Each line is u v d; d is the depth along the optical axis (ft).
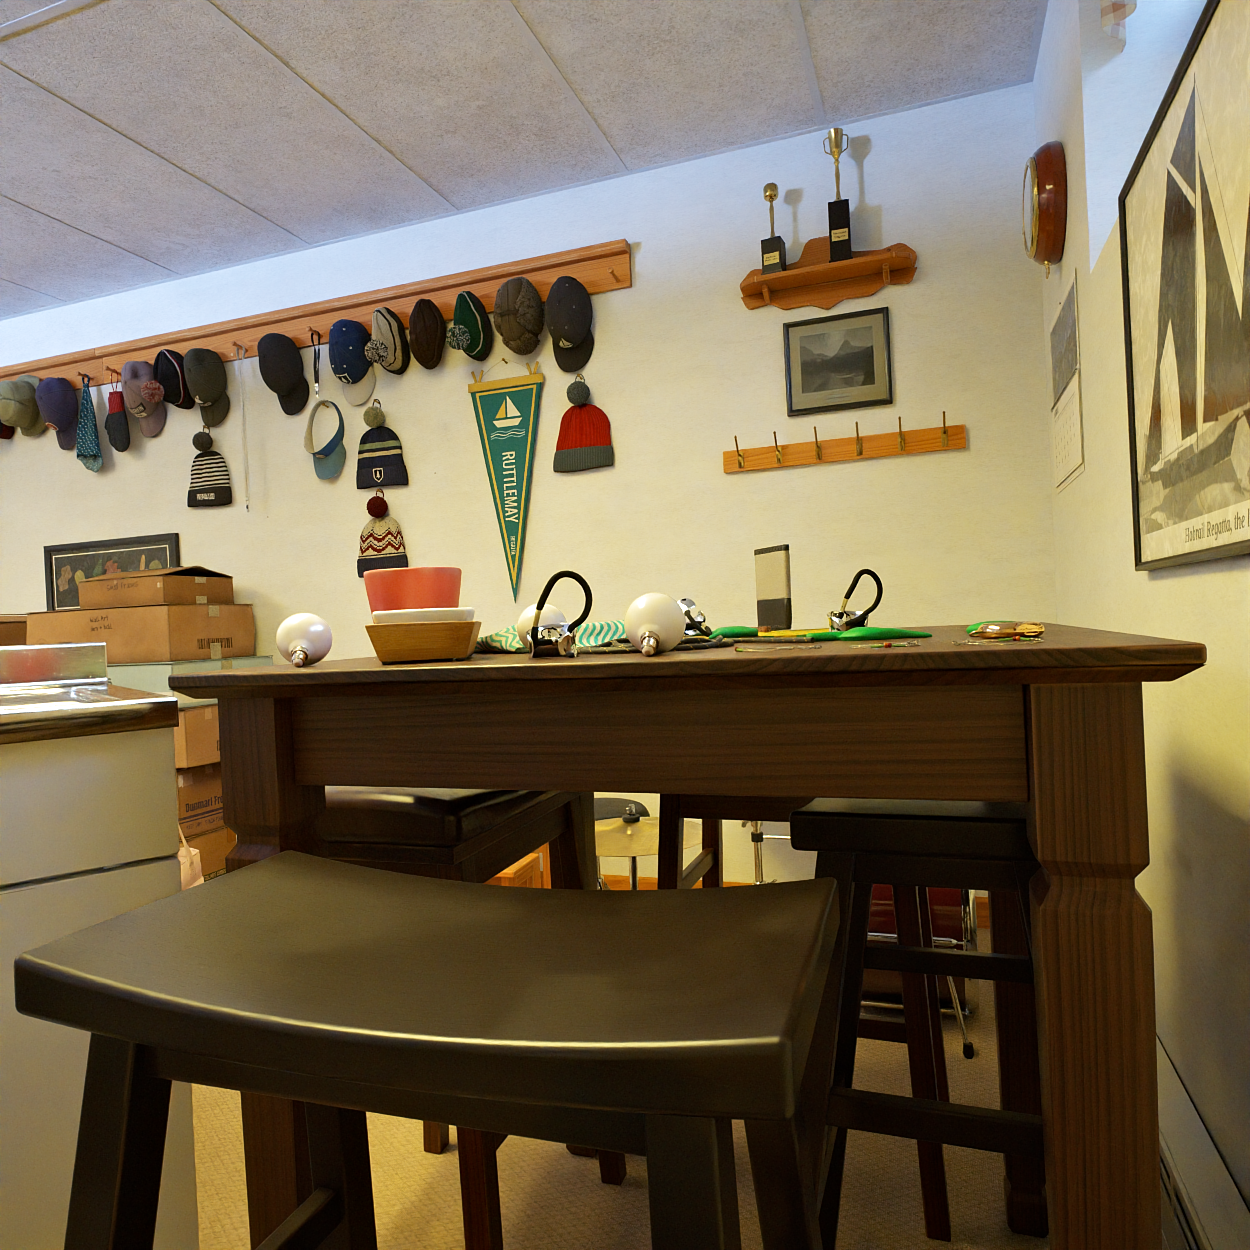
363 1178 2.306
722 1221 1.238
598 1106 1.250
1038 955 1.924
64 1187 2.662
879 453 8.156
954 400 7.980
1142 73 5.423
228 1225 4.388
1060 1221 1.892
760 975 1.403
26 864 2.627
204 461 10.886
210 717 9.519
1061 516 7.200
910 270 8.034
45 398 11.330
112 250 10.180
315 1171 2.259
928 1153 4.081
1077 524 6.446
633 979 1.482
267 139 8.066
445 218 9.740
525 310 8.944
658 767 2.248
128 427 11.156
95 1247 1.576
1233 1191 3.390
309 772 2.623
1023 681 1.842
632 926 1.763
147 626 9.437
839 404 8.280
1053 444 7.318
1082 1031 1.862
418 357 9.493
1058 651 1.779
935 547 8.061
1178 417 3.636
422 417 9.892
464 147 8.354
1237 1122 3.408
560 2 6.466
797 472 8.475
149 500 11.304
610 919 1.826
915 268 8.019
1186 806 3.918
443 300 9.698
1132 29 5.436
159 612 9.384
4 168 8.346
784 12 6.686
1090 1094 1.861
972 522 7.949
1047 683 1.834
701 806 4.575
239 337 10.676
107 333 11.494
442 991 1.521
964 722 1.995
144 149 8.121
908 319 8.101
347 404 10.233
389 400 10.036
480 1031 1.350
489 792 3.576
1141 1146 1.831
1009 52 7.298
